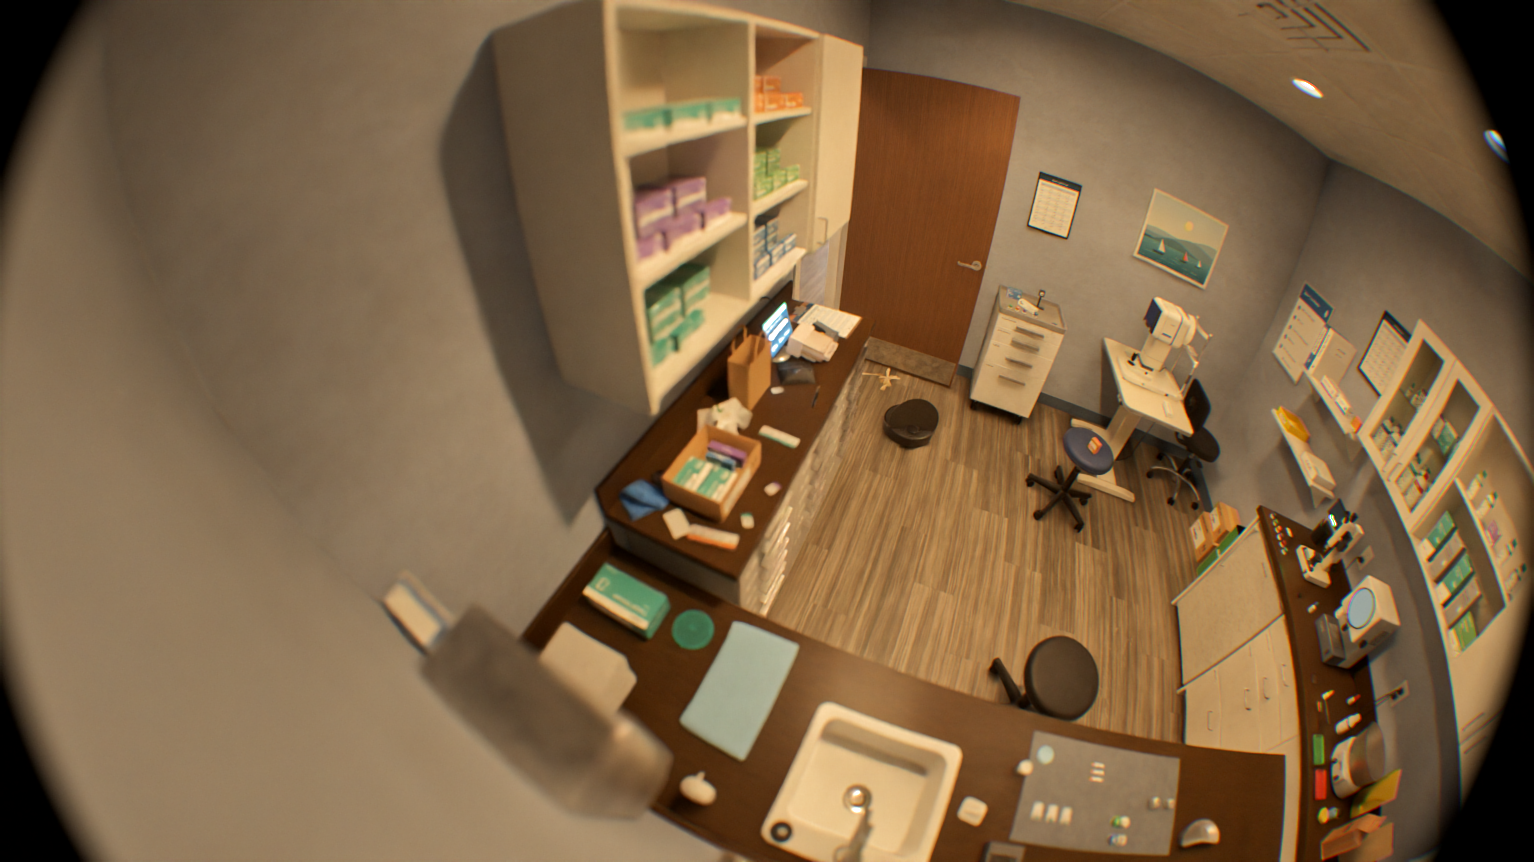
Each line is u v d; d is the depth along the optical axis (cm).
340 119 36.0
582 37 47.6
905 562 226.5
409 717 25.2
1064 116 196.8
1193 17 71.6
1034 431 299.8
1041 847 70.6
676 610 127.9
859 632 199.2
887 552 231.3
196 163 18.2
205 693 5.3
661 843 47.4
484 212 67.4
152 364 12.8
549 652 99.8
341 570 52.9
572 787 36.1
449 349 70.5
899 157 249.3
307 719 11.1
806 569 224.8
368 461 59.3
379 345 56.6
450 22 43.1
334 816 7.2
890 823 91.5
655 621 121.2
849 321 214.3
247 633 11.1
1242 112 121.5
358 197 44.4
